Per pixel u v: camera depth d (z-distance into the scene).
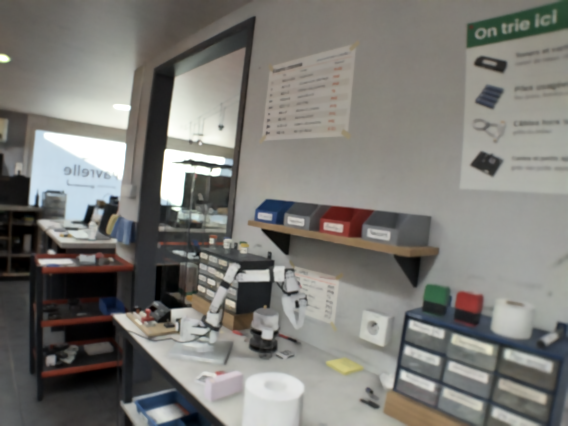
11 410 1.873
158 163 2.377
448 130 0.891
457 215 0.869
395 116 1.008
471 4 0.841
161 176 2.401
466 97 0.854
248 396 0.673
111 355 2.433
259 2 1.506
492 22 0.802
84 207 5.359
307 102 1.261
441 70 0.905
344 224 0.943
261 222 1.183
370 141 1.069
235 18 1.638
